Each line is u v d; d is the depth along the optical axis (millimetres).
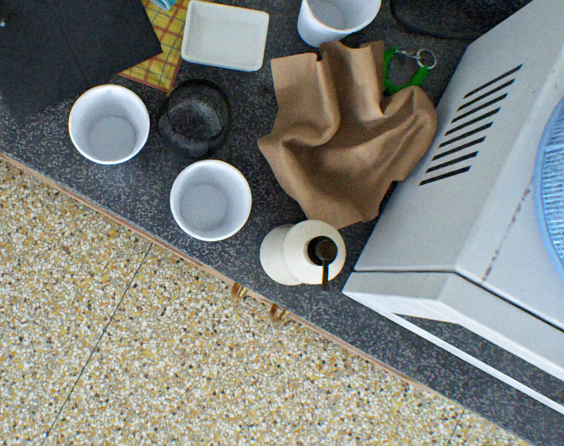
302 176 748
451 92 772
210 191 793
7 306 1640
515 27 681
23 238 1657
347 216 754
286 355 1637
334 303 791
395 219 726
